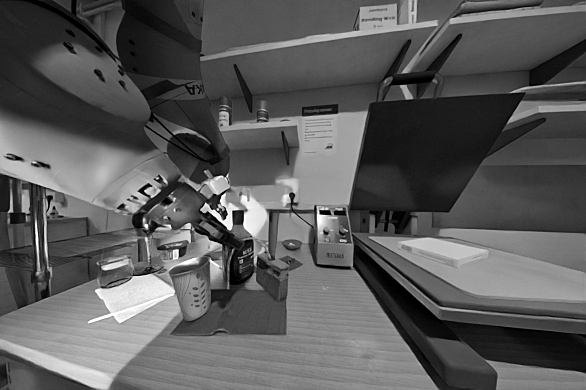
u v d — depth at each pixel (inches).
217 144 14.50
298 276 17.21
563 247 23.66
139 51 8.35
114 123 5.14
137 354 8.31
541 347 8.72
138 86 9.58
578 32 17.58
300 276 17.22
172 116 11.12
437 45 20.39
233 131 23.44
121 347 8.67
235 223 16.02
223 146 15.38
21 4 3.50
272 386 7.01
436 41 19.86
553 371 7.42
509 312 6.52
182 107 10.95
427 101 13.89
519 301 6.84
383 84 18.47
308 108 29.86
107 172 5.43
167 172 7.13
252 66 24.50
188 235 35.51
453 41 19.50
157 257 22.05
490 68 23.60
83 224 40.03
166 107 10.54
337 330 10.12
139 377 7.22
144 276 16.61
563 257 23.70
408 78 17.73
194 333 9.70
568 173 23.15
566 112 16.31
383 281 13.21
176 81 9.84
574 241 23.37
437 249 11.96
